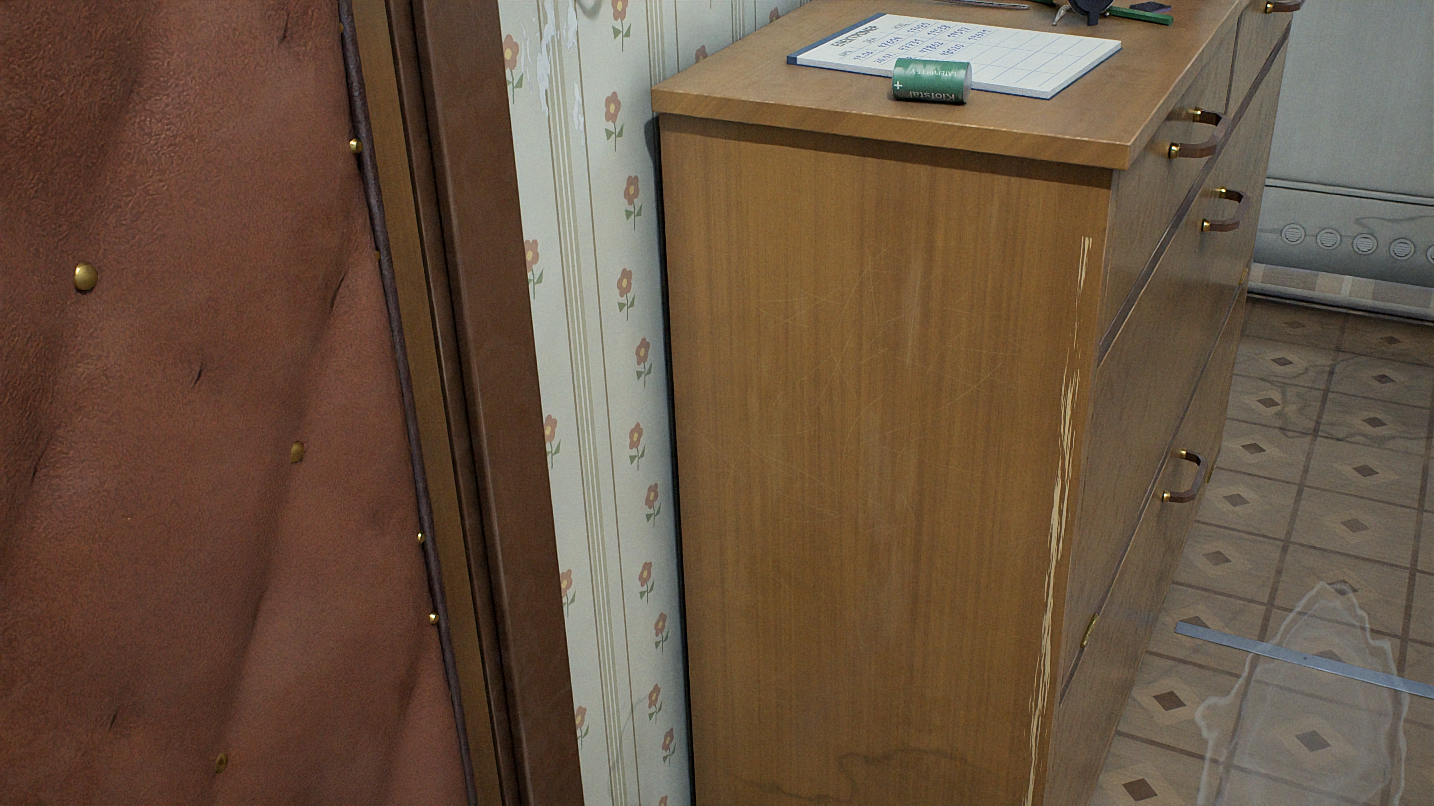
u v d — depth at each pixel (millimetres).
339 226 712
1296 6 1396
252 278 660
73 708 624
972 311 936
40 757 608
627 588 1126
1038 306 912
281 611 734
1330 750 1560
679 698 1265
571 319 965
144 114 596
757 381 1047
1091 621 1136
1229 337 1745
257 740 738
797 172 951
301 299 694
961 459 993
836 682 1149
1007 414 959
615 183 983
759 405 1056
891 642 1101
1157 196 1017
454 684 911
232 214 640
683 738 1291
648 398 1093
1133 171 909
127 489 619
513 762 1014
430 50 757
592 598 1074
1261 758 1552
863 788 1190
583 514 1035
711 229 1004
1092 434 966
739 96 937
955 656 1077
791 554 1109
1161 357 1209
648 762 1231
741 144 961
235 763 729
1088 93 917
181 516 648
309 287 698
